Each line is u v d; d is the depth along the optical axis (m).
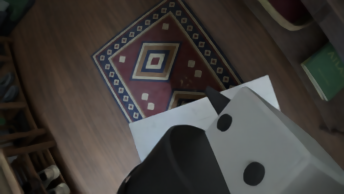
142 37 1.337
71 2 1.490
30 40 1.580
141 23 1.342
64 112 1.462
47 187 1.407
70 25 1.479
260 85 0.543
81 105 1.428
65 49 1.480
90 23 1.437
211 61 1.236
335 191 0.050
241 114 0.070
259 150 0.056
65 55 1.477
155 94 1.305
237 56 1.209
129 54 1.353
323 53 0.880
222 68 1.221
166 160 0.056
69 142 1.446
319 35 0.938
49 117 1.496
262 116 0.061
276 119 0.057
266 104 0.068
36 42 1.559
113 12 1.398
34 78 1.547
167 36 1.301
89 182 1.401
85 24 1.447
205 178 0.055
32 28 1.582
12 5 1.480
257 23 1.186
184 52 1.274
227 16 1.227
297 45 0.966
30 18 1.597
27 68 1.573
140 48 1.337
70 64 1.463
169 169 0.054
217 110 0.123
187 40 1.272
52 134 1.485
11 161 1.367
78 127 1.430
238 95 0.077
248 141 0.061
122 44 1.367
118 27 1.384
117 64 1.369
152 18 1.327
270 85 0.537
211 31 1.247
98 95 1.399
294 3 0.952
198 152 0.066
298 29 0.945
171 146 0.059
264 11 1.008
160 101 1.297
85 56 1.435
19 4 1.519
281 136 0.051
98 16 1.424
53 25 1.521
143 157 0.608
